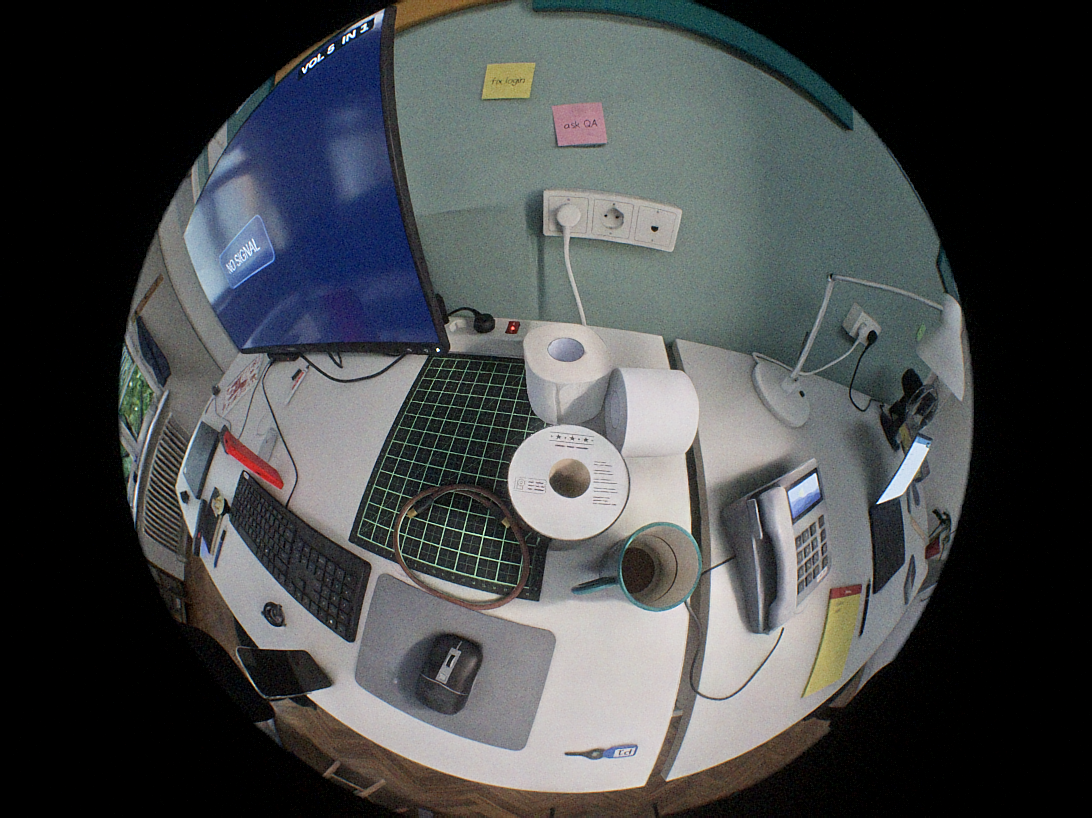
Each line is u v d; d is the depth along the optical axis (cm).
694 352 48.1
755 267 36.4
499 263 47.6
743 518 24.3
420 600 23.3
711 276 41.3
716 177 25.8
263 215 10.3
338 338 25.2
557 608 24.0
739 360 47.4
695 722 11.7
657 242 35.8
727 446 35.5
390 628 20.5
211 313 78.0
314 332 24.6
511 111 22.8
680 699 26.7
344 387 43.0
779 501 21.1
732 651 17.6
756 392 42.1
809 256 28.7
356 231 14.6
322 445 35.3
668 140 23.3
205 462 26.6
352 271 17.8
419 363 46.0
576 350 36.3
